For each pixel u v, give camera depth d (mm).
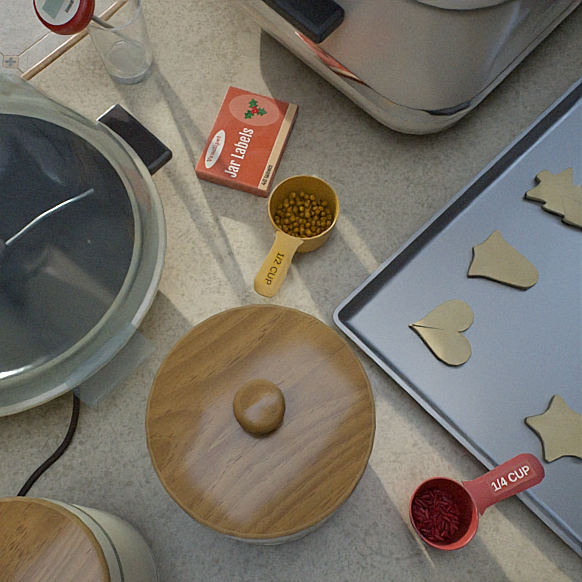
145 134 655
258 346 449
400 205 709
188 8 799
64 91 762
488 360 650
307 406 434
